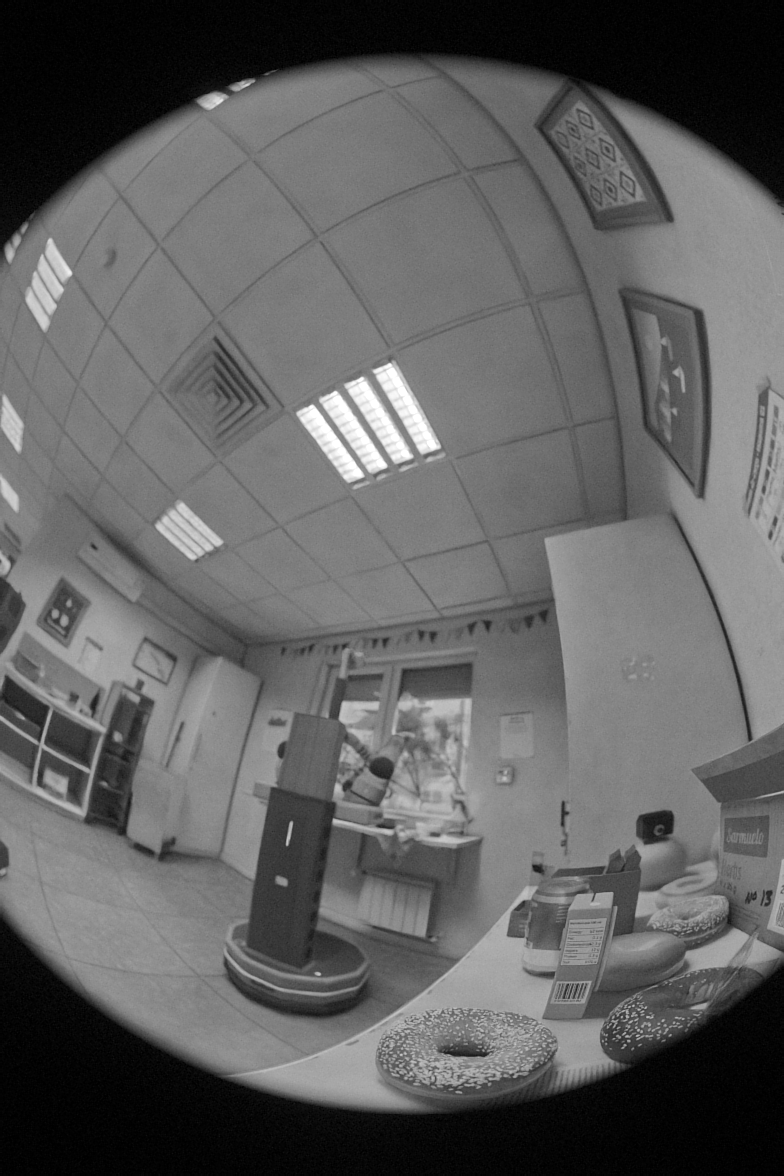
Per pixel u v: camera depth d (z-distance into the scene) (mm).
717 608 667
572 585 947
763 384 244
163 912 737
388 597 2571
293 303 971
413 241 755
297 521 2015
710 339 332
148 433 1478
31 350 693
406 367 1209
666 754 547
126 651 2385
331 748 1148
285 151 341
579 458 1432
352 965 671
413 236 737
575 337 970
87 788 1300
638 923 191
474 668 2430
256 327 1048
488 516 1815
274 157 358
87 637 2016
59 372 956
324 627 3132
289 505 1912
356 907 1490
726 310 233
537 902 202
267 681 3260
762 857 94
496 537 1944
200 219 541
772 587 382
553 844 1357
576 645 833
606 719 678
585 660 796
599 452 1372
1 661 1091
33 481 1738
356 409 1391
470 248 757
